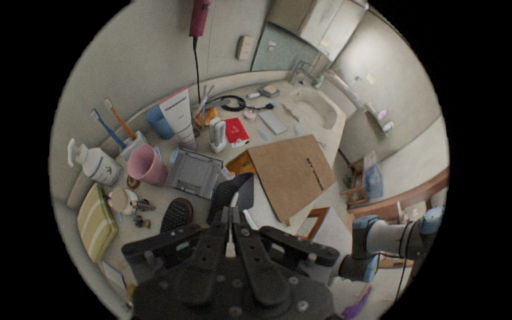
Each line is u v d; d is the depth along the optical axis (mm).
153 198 202
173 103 142
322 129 463
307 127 430
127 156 183
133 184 195
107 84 66
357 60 583
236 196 144
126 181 185
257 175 289
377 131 935
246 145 318
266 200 269
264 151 315
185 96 154
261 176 283
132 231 150
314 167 344
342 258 207
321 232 311
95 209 88
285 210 259
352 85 901
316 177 330
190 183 200
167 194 217
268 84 484
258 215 250
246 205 226
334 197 1284
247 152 304
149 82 166
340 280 472
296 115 445
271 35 247
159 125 205
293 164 325
